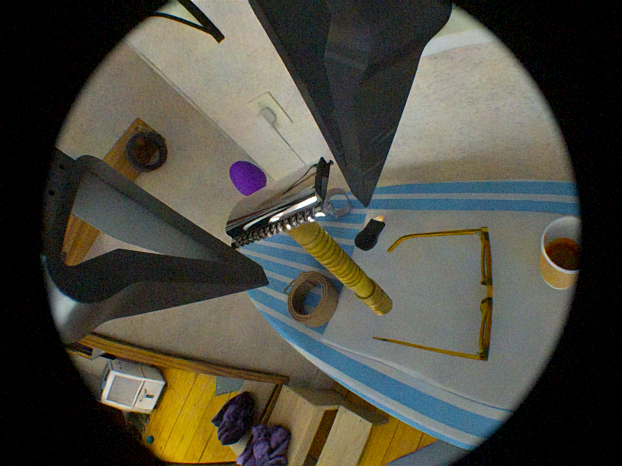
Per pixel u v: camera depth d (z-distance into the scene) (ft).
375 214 1.388
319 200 0.232
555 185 0.867
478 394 0.705
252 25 1.114
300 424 2.478
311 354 1.174
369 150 0.213
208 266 0.255
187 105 1.893
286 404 2.704
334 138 0.255
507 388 0.659
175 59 1.527
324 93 0.229
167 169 1.845
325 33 0.201
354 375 0.999
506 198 0.988
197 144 1.998
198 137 1.997
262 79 1.437
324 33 0.201
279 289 1.543
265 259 1.796
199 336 2.158
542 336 0.669
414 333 0.944
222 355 2.348
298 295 1.337
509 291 0.811
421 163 1.526
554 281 0.668
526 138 1.025
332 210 1.445
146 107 1.669
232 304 2.392
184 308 2.041
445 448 2.440
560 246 0.713
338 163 0.297
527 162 1.135
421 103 1.153
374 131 0.194
